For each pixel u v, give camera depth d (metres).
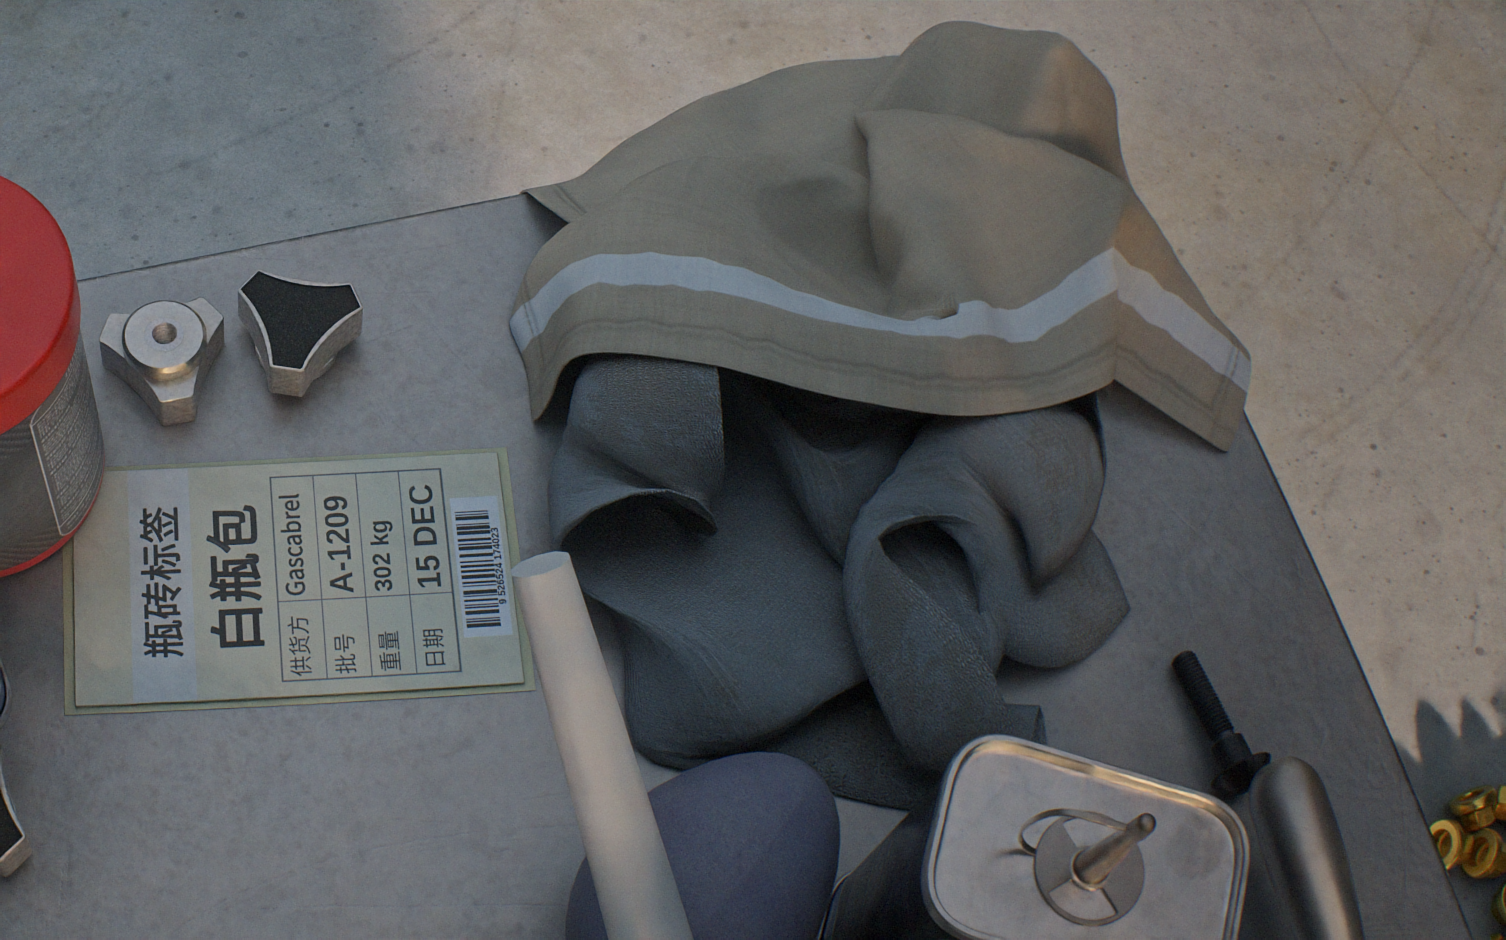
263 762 0.523
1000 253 0.571
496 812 0.514
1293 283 1.584
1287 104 1.685
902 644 0.506
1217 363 0.574
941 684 0.501
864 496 0.538
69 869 0.507
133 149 1.662
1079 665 0.531
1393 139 1.665
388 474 0.565
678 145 0.627
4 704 0.528
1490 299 1.574
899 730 0.500
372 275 0.601
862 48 1.714
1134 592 0.542
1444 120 1.677
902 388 0.527
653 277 0.551
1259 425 1.513
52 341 0.477
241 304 0.578
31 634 0.542
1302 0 1.750
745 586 0.539
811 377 0.528
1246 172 1.645
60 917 0.501
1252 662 0.530
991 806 0.406
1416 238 1.608
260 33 1.724
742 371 0.528
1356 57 1.715
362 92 1.690
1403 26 1.736
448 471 0.565
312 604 0.544
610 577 0.539
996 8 1.740
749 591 0.538
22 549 0.537
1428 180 1.641
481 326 0.591
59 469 0.520
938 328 0.538
